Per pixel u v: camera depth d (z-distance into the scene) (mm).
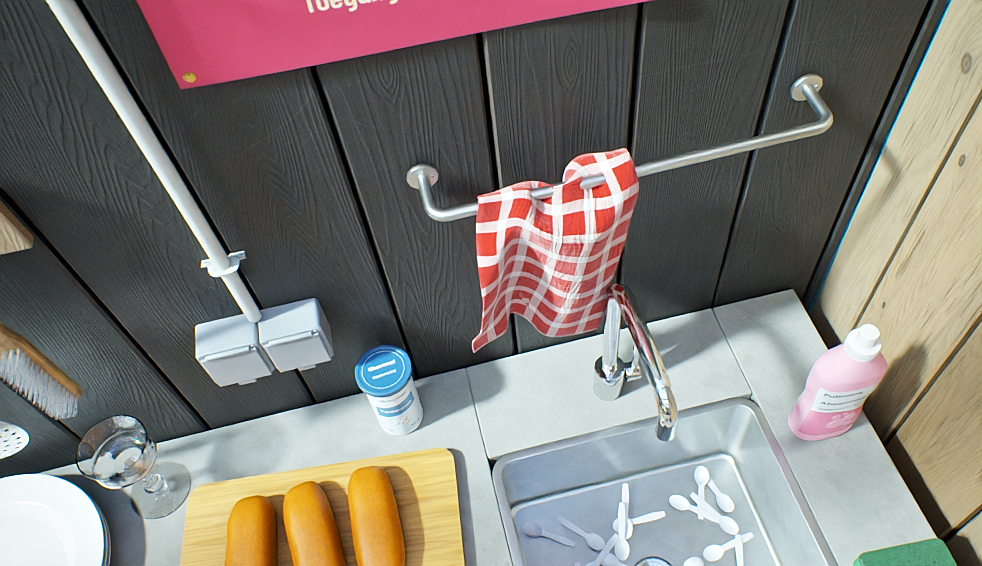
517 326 1094
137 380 996
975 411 915
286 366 959
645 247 1015
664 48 764
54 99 665
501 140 810
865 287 1078
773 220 1032
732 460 1191
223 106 705
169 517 1052
